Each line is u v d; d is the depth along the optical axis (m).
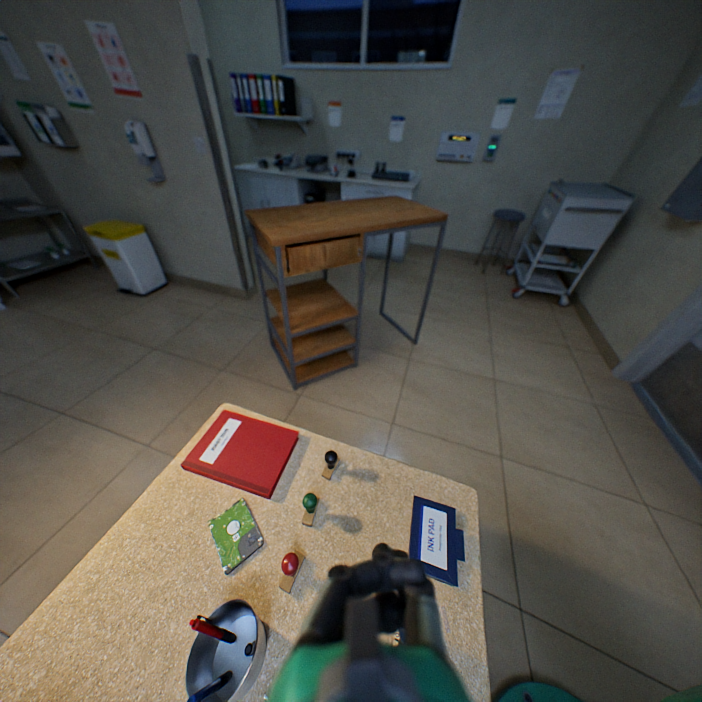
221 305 2.541
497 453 1.502
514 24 2.422
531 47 2.457
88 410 1.626
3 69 2.107
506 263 3.461
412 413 1.689
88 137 2.186
